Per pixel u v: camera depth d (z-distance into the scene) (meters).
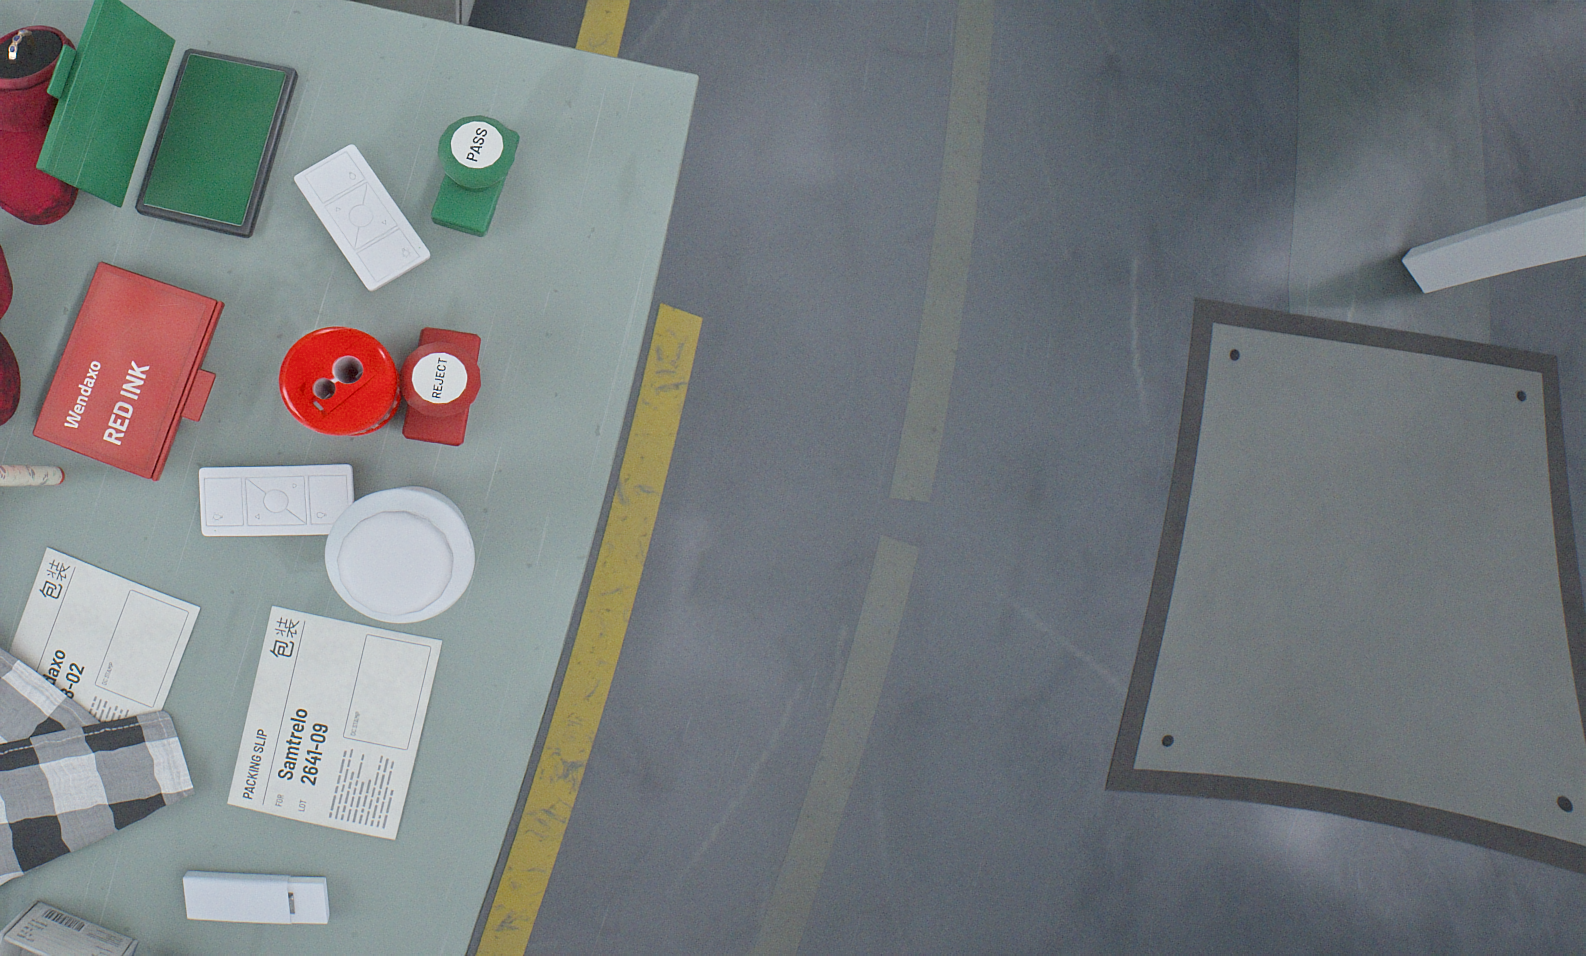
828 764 1.064
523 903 1.008
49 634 0.457
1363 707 1.027
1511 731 1.006
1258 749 1.019
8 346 0.509
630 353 0.508
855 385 1.246
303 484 0.480
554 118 0.553
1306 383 1.203
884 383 1.245
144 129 0.539
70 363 0.494
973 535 1.166
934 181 1.340
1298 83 1.370
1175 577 1.120
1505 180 1.294
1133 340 1.247
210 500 0.477
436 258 0.528
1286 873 0.962
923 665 1.106
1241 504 1.148
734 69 1.405
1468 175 1.300
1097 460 1.191
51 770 0.426
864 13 1.431
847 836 1.025
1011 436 1.211
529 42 0.569
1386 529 1.114
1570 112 1.330
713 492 1.204
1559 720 1.008
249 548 0.475
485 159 0.476
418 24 0.574
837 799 1.045
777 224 1.326
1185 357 1.233
